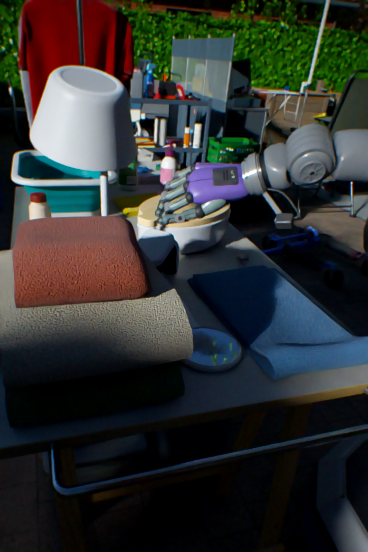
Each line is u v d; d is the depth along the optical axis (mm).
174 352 494
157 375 522
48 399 486
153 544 1156
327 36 6805
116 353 466
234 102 3759
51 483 446
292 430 812
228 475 1188
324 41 6886
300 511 1268
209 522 1219
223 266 922
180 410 540
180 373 536
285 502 924
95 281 466
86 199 1070
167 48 6280
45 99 650
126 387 511
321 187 4649
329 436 526
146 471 464
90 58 1669
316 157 551
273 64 6834
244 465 1398
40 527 1175
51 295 456
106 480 451
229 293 773
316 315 723
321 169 564
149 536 1173
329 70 7124
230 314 718
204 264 924
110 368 469
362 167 558
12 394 481
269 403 569
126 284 474
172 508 1250
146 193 1301
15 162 1122
